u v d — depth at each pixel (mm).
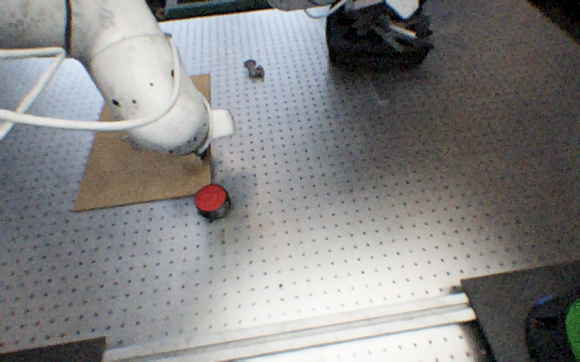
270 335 452
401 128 718
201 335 452
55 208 633
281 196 627
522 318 441
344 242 566
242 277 537
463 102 758
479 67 831
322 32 956
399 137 703
